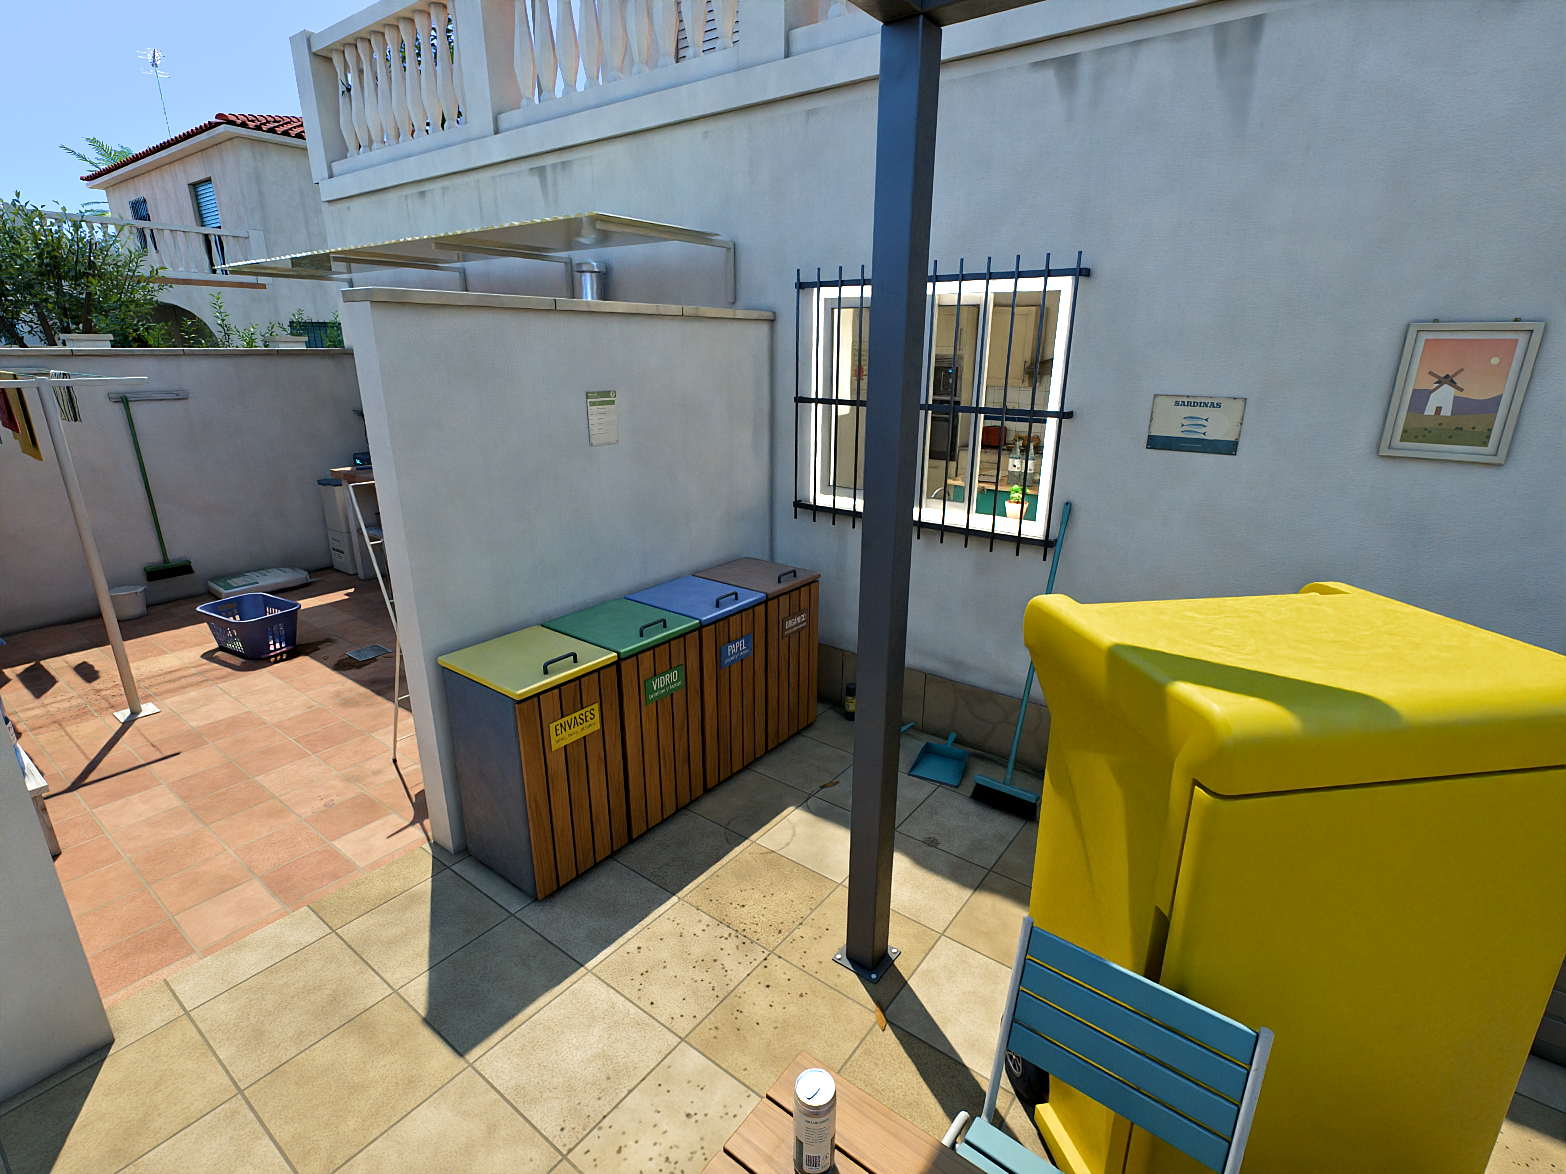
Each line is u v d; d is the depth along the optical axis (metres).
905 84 1.614
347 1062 2.027
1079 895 1.667
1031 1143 1.833
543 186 4.478
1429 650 1.418
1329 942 1.308
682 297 4.043
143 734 3.706
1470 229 2.198
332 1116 1.885
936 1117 1.894
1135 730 1.381
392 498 2.458
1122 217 2.720
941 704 3.675
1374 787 1.223
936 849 2.902
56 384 3.434
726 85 3.522
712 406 3.513
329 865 2.789
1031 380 7.199
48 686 4.212
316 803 3.163
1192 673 1.308
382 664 4.531
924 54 1.595
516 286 4.851
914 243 1.708
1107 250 2.775
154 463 5.375
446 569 2.607
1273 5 2.337
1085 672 1.541
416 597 2.540
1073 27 2.635
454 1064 2.023
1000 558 3.317
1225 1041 1.194
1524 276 2.155
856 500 3.711
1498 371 2.230
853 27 3.149
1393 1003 1.380
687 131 3.765
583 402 2.931
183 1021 2.145
